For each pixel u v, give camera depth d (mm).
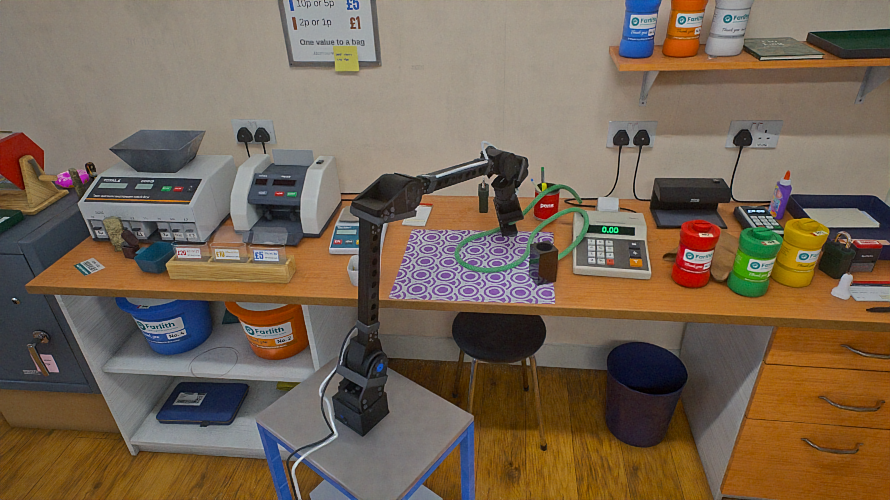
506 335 1824
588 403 2174
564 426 2084
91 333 1811
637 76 1724
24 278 1762
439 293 1489
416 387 1424
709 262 1439
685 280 1465
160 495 1909
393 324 2352
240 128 1950
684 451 1978
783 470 1679
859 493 1689
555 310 1427
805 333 1423
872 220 1717
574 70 1736
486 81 1784
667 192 1712
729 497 1826
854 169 1797
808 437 1601
